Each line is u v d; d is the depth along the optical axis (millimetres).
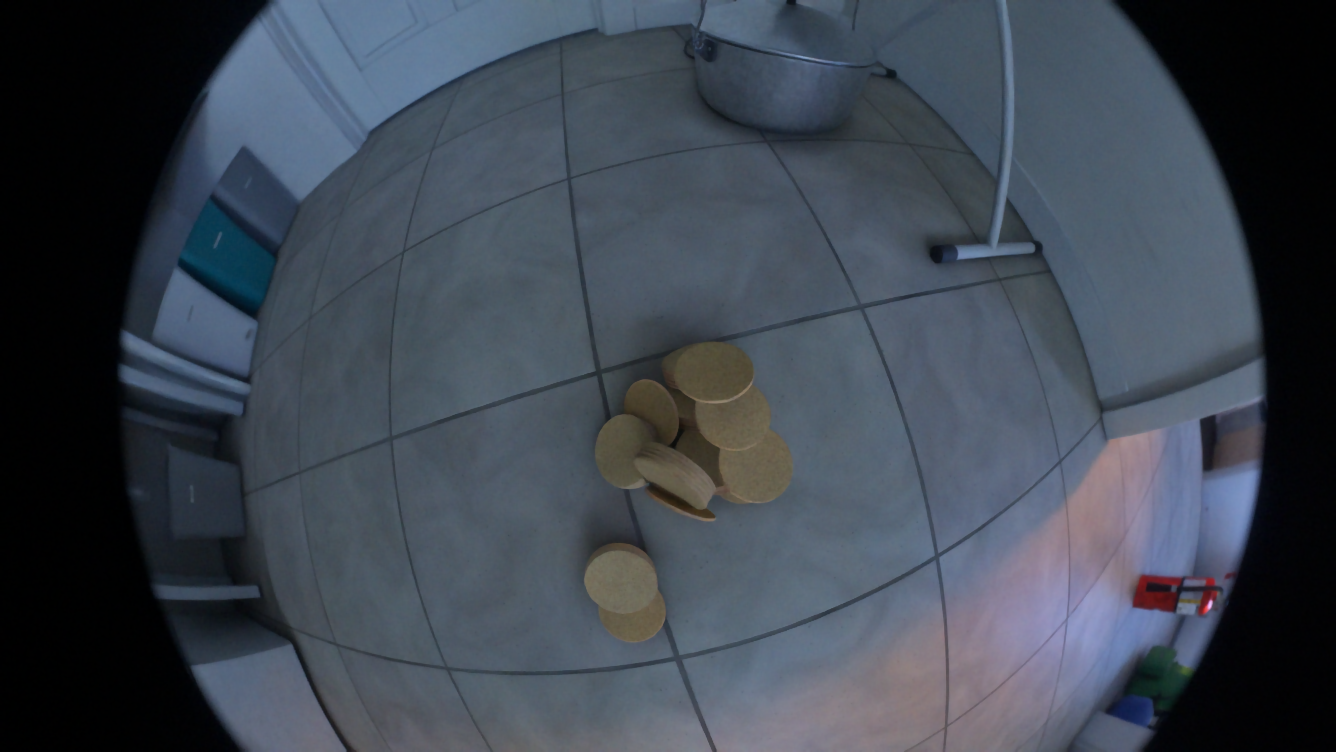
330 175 545
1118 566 266
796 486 341
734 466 286
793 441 352
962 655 278
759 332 381
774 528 332
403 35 341
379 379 372
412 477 341
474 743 246
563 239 414
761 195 430
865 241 414
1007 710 231
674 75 522
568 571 321
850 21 567
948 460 344
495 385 368
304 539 305
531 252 411
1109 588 257
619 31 599
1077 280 357
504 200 438
